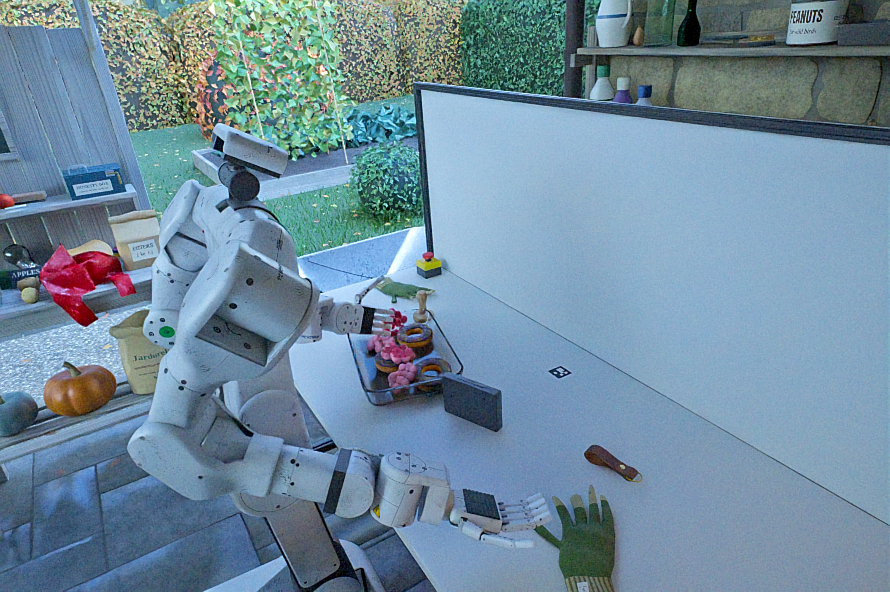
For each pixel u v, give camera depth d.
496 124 1.689
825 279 1.019
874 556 0.995
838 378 1.048
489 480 1.198
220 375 0.825
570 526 1.061
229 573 2.039
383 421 1.395
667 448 1.251
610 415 1.361
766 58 1.687
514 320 1.806
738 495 1.125
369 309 1.577
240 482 0.915
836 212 0.974
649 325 1.393
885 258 0.933
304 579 1.279
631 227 1.357
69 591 2.028
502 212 1.783
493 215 1.830
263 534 2.180
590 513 1.087
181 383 0.828
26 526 2.310
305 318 0.822
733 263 1.158
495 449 1.281
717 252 1.182
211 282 0.773
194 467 0.872
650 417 1.346
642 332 1.419
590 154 1.404
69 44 2.180
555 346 1.652
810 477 1.149
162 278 1.215
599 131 1.361
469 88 1.741
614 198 1.377
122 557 2.137
